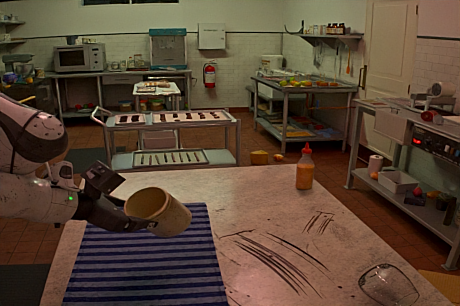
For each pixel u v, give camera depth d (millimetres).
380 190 2877
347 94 4072
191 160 2647
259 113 5902
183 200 1236
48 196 617
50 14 5317
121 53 5758
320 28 4270
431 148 2213
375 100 3062
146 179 1408
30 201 596
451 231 2242
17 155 578
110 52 5721
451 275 1935
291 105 6010
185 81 6038
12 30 5299
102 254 914
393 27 3274
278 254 934
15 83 4213
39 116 585
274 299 766
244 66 6176
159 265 876
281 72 5470
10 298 1837
